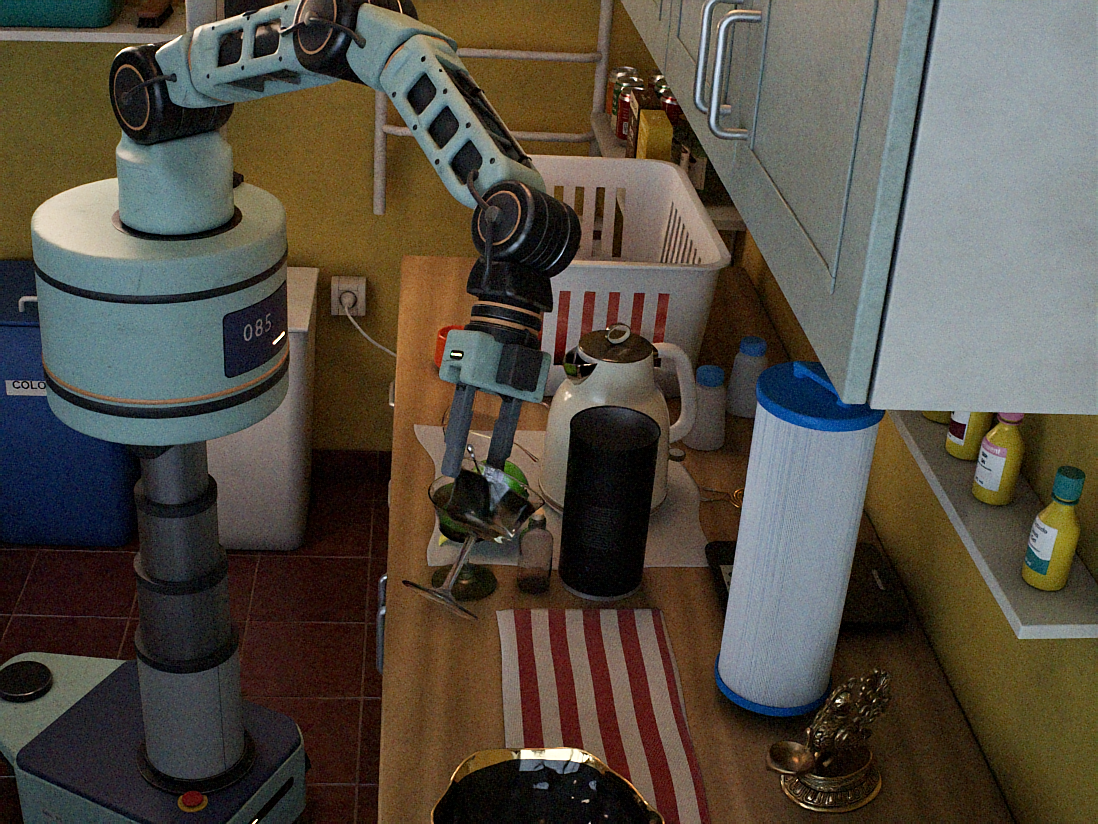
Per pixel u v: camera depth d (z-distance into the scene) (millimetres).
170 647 2149
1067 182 865
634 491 1601
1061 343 917
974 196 865
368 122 3226
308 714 2819
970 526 1297
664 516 1838
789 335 2301
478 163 1320
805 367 1376
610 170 2414
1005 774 1408
